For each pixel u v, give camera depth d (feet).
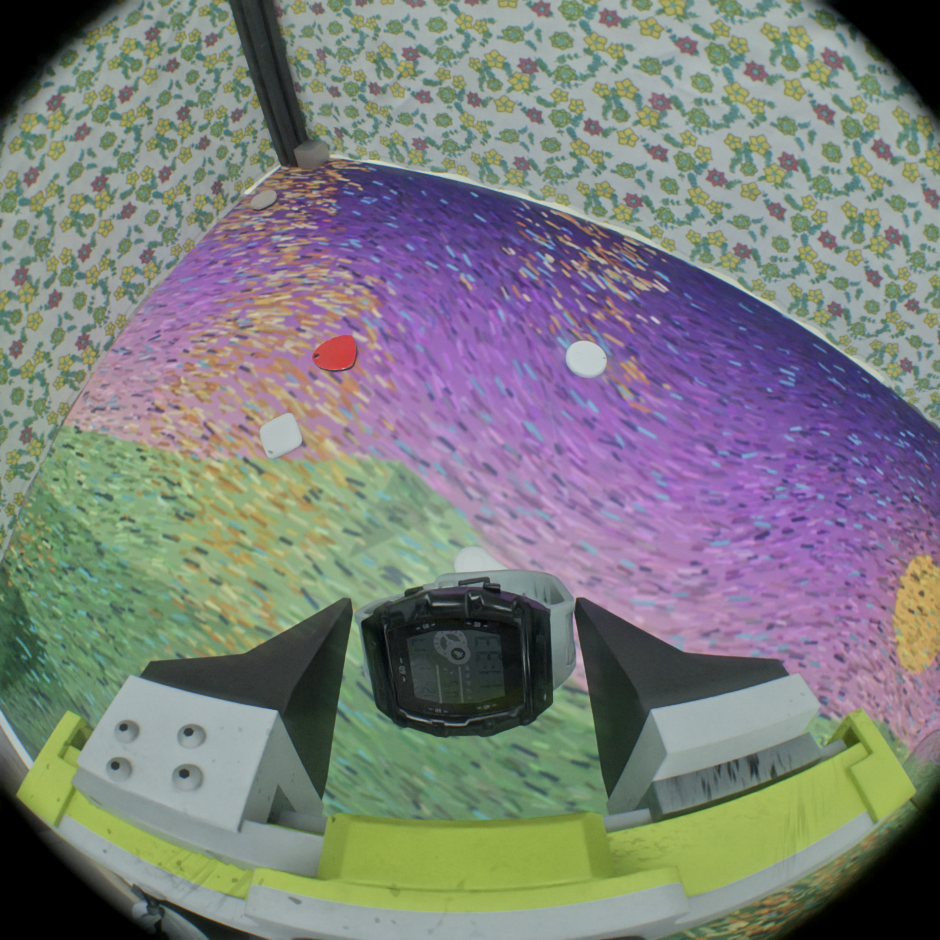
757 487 1.247
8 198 0.694
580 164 1.472
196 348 1.483
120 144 1.036
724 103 0.933
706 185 1.249
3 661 0.988
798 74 0.676
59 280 1.115
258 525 1.237
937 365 1.096
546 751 1.000
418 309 1.501
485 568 1.152
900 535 1.149
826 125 0.765
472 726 0.366
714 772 0.203
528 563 1.190
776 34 0.591
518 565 1.189
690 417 1.338
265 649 0.307
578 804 0.934
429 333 1.462
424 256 1.597
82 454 1.336
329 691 0.333
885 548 1.138
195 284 1.614
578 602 0.425
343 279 1.567
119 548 1.204
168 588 1.161
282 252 1.645
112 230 1.262
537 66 1.138
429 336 1.458
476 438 1.323
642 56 0.933
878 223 0.905
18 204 0.755
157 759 0.170
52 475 1.306
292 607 1.151
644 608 1.134
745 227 1.323
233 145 1.596
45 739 0.892
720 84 0.881
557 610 0.394
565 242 1.619
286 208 1.763
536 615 0.365
